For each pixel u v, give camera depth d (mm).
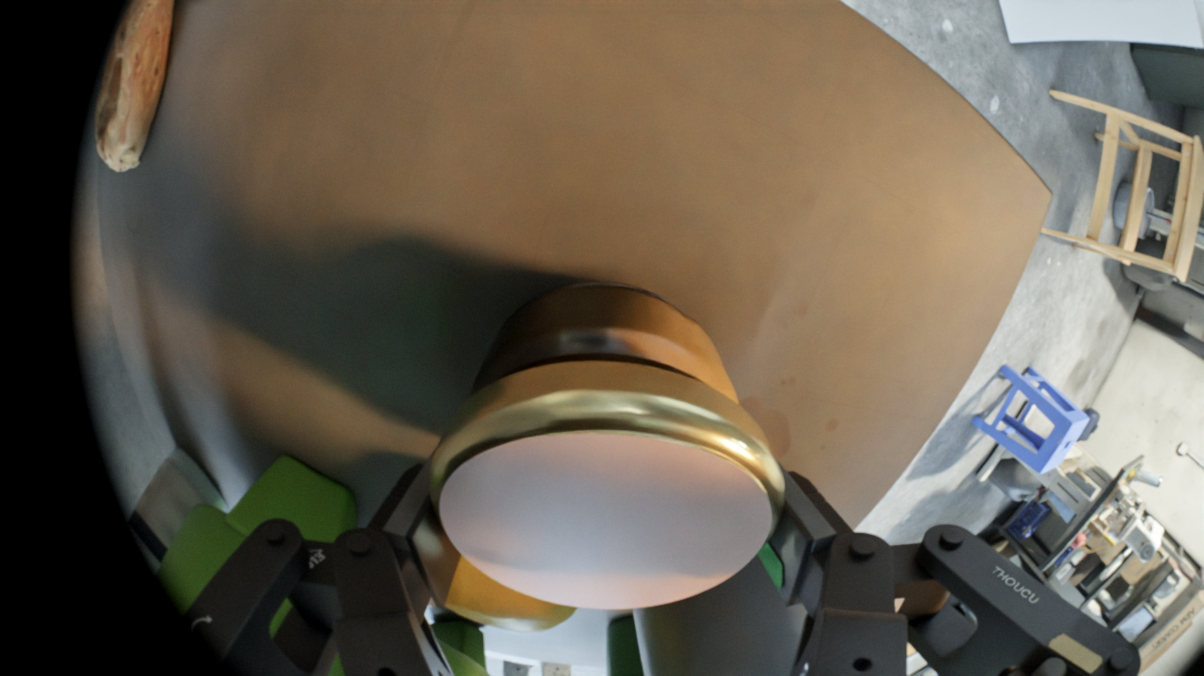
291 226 80
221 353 78
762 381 130
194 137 53
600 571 62
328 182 80
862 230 120
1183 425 1183
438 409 109
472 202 94
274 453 97
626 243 106
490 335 106
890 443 159
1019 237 140
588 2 85
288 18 59
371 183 85
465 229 95
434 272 97
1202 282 1195
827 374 135
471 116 87
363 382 100
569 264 105
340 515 95
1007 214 134
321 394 97
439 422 110
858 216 118
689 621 97
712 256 112
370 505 115
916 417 157
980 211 130
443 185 90
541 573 60
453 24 78
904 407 152
